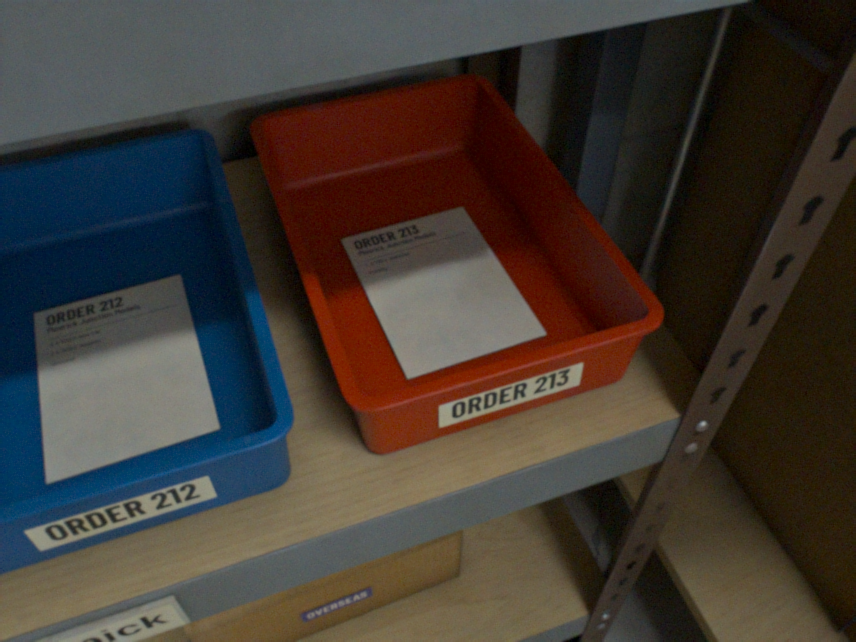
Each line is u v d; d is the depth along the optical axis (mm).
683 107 835
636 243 987
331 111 598
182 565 418
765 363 729
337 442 471
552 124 786
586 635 800
